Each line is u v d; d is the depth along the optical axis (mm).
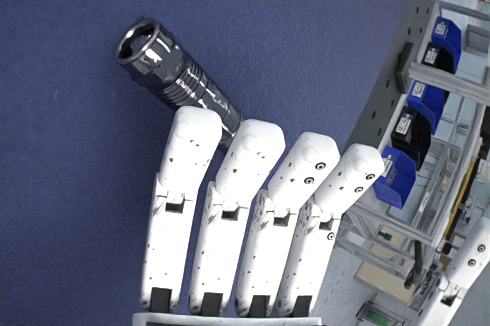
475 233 110
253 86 235
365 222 1432
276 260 135
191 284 134
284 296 144
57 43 128
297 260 140
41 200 148
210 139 99
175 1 164
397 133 1244
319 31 270
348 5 290
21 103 125
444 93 1359
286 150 295
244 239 297
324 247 140
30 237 148
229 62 210
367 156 117
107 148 168
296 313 141
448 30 1380
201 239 129
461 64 4176
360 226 1425
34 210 146
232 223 127
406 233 1043
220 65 206
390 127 1223
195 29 181
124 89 163
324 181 133
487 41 5461
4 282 140
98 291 194
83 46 138
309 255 139
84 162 161
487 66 1106
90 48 141
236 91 224
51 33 124
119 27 148
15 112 124
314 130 320
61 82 137
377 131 469
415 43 491
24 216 142
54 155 146
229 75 214
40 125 136
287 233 134
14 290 146
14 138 128
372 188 1308
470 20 5902
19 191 137
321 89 303
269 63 238
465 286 116
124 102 166
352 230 1693
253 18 210
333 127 348
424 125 1291
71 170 156
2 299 141
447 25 1308
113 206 184
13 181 133
